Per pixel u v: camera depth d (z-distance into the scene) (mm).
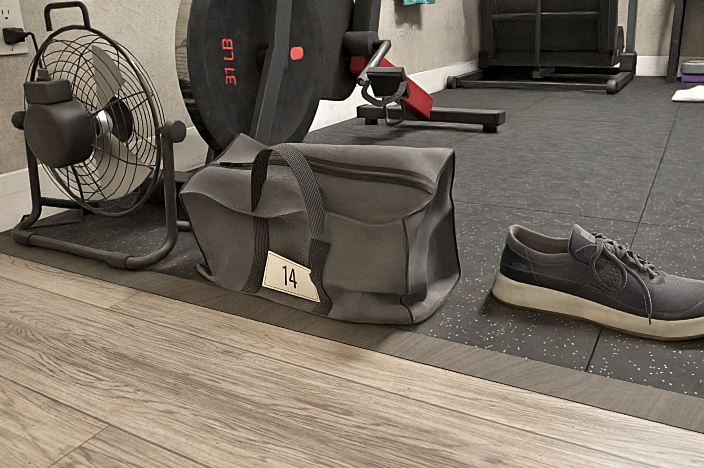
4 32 1151
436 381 674
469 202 1272
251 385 680
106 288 943
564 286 776
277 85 1247
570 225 1115
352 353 737
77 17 1298
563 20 3050
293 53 1357
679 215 1145
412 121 2233
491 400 637
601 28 2948
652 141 1777
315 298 835
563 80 3344
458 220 1164
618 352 700
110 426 617
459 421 606
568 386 648
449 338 746
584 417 603
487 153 1696
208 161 1258
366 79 1503
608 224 1112
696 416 590
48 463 566
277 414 628
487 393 649
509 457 554
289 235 862
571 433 581
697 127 1961
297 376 694
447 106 2556
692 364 669
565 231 1086
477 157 1654
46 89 944
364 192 817
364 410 629
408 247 730
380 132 2049
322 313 816
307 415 625
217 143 1181
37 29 1223
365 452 568
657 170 1475
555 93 2841
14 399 666
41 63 1146
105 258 1003
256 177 843
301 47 1387
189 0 1075
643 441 565
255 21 1233
